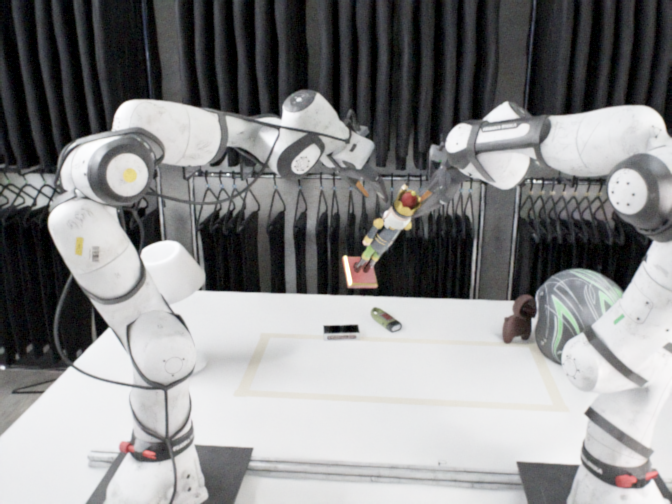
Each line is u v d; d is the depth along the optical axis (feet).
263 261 10.670
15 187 9.806
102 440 5.110
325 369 6.204
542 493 4.327
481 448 5.004
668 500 4.260
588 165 3.637
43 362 11.634
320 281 9.237
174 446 4.121
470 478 4.540
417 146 8.139
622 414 3.822
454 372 6.145
